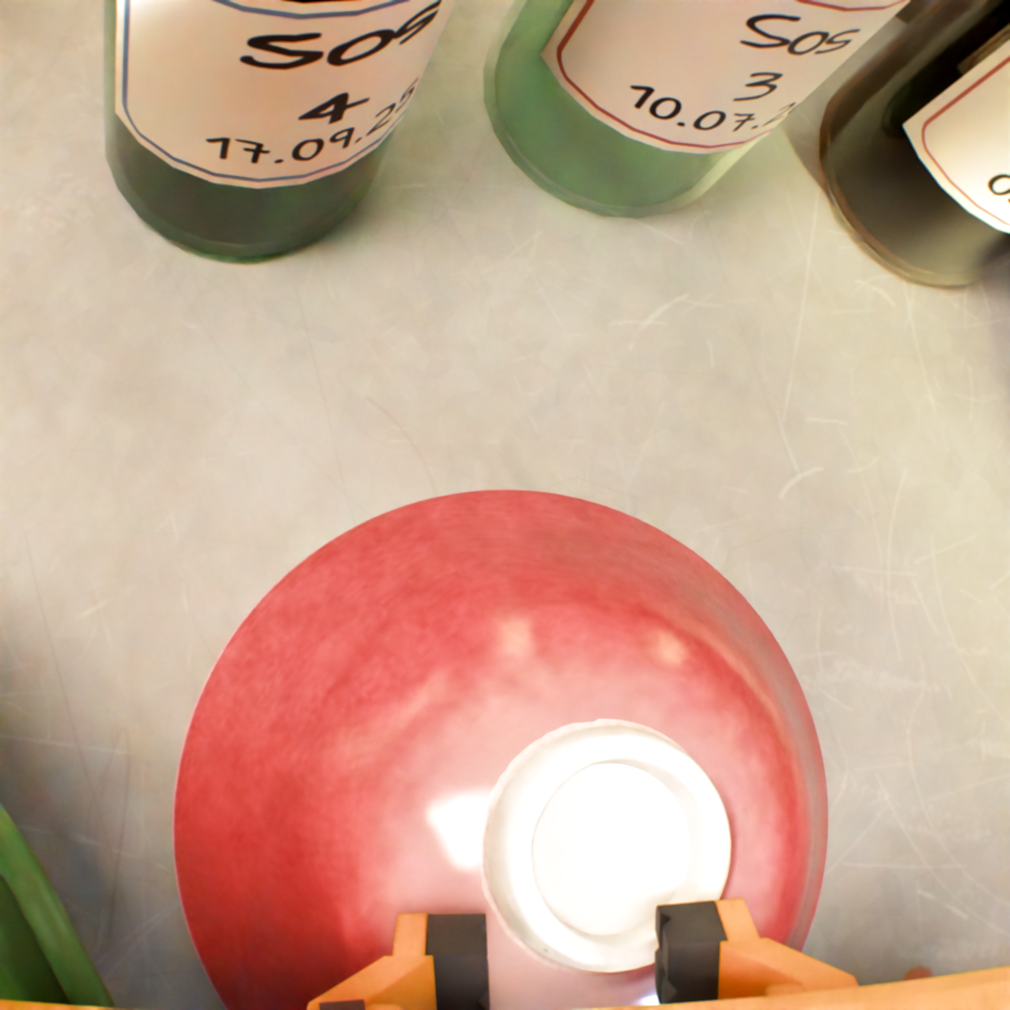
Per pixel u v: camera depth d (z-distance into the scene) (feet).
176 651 0.895
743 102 0.821
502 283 1.004
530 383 0.997
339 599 0.870
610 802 0.762
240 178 0.795
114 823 0.863
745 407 1.044
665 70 0.798
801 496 1.045
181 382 0.925
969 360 1.115
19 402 0.890
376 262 0.979
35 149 0.920
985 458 1.103
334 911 0.758
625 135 0.887
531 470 0.986
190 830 0.853
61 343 0.905
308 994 0.793
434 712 0.768
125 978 0.847
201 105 0.706
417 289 0.985
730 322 1.053
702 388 1.036
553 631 0.799
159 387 0.920
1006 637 1.081
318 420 0.948
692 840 0.767
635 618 0.823
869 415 1.076
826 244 1.092
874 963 1.000
